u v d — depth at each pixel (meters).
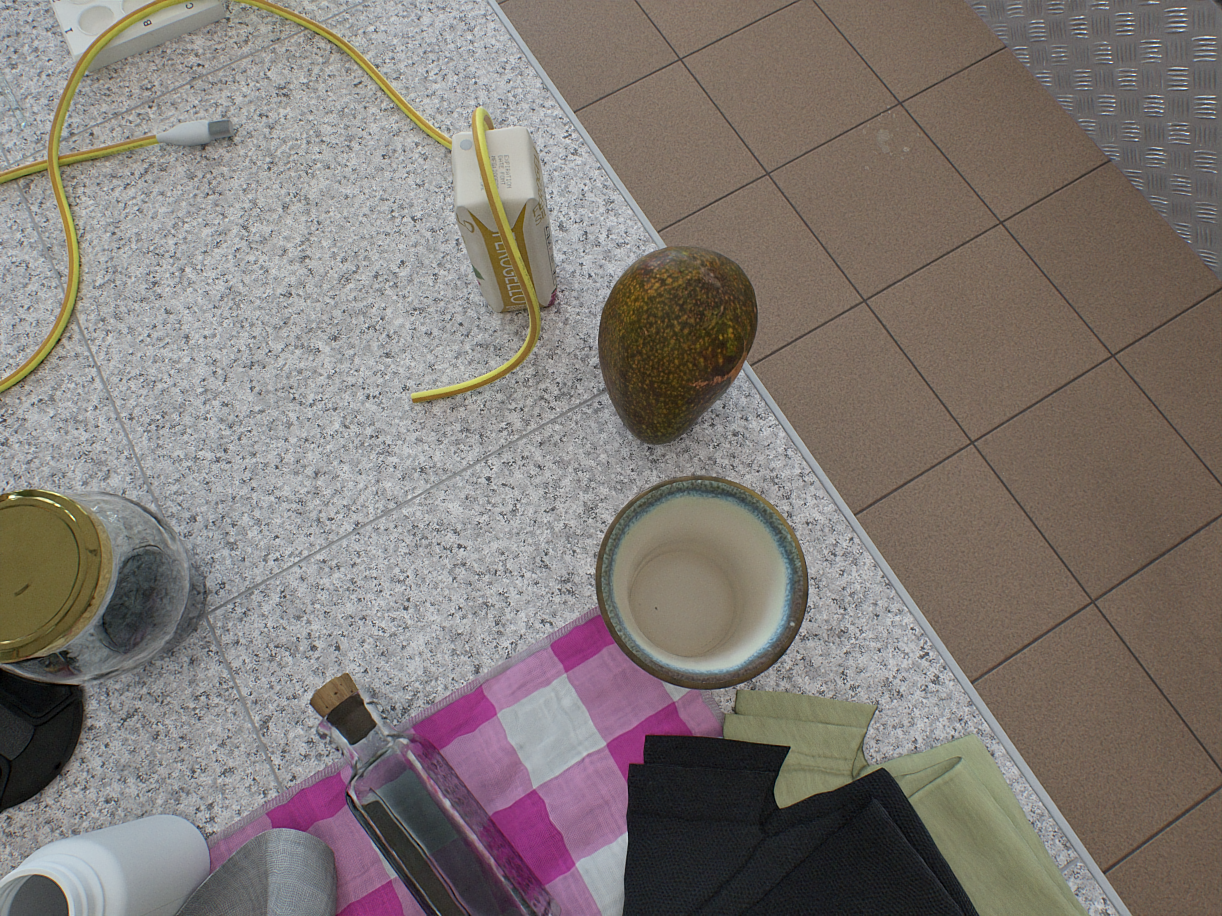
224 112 0.484
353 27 0.502
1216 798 1.177
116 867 0.302
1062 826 0.367
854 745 0.371
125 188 0.469
